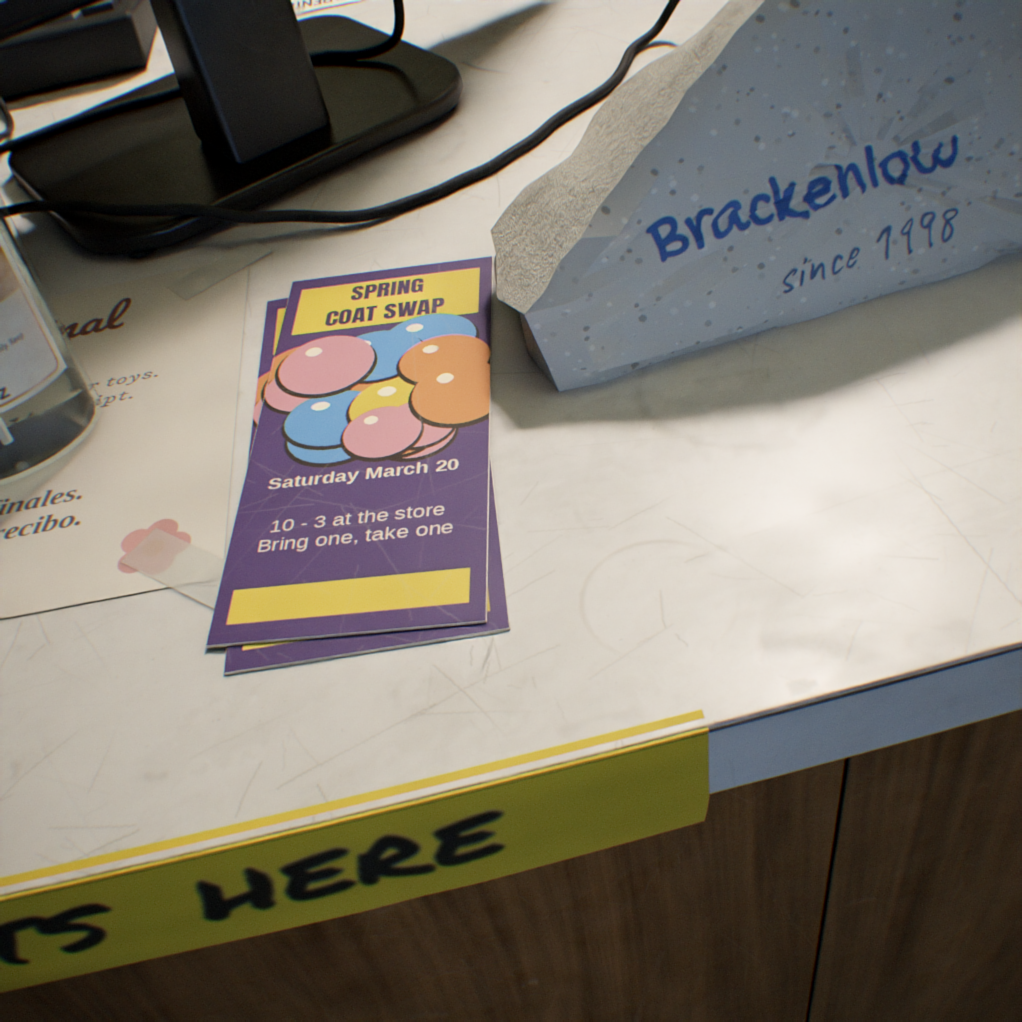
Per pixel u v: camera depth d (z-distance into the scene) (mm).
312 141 598
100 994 433
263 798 333
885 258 450
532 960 483
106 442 463
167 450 453
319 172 591
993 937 581
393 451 431
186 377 487
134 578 404
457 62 683
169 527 421
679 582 369
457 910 439
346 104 625
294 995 464
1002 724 425
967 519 370
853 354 437
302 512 414
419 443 432
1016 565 354
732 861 456
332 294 513
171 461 448
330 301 510
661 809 357
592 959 495
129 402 480
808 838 456
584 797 341
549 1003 519
